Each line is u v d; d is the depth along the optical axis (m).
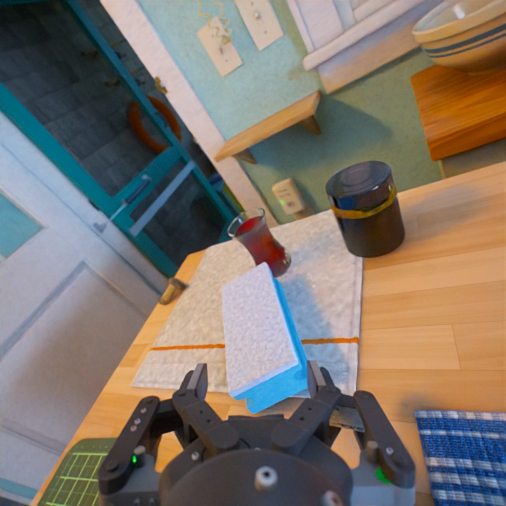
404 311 0.292
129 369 0.471
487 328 0.242
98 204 1.558
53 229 1.337
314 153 0.867
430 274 0.307
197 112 0.868
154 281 1.777
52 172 1.440
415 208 0.391
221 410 0.322
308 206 0.992
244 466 0.097
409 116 0.733
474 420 0.202
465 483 0.183
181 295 0.558
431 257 0.321
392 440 0.140
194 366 0.389
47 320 1.237
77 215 1.493
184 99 0.852
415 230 0.362
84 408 1.271
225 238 2.396
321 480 0.100
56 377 1.215
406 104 0.717
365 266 0.363
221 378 0.349
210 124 0.881
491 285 0.265
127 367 0.478
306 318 0.347
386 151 0.805
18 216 1.330
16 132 1.351
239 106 0.837
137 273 1.696
